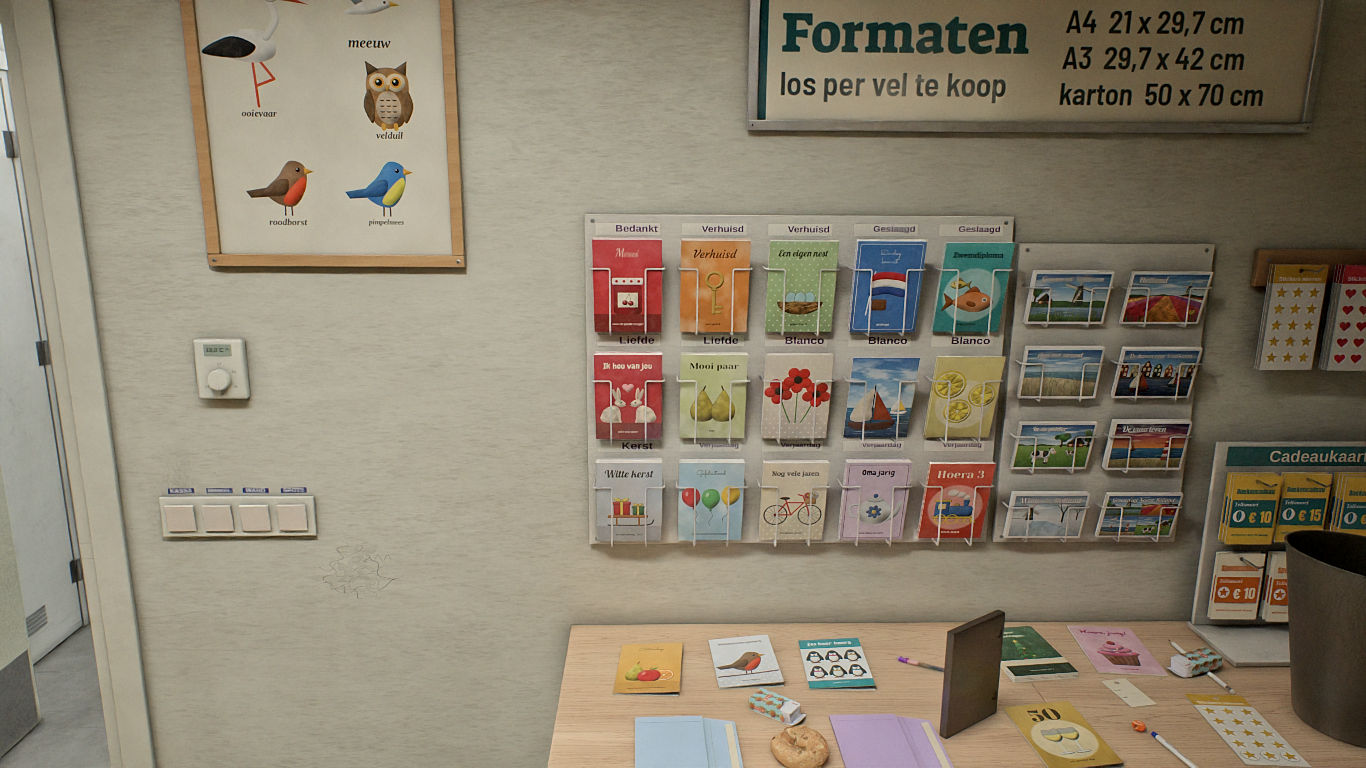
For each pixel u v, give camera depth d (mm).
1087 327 1798
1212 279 1799
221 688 1928
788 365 1744
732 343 1783
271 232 1717
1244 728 1585
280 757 1968
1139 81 1705
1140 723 1572
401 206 1714
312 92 1664
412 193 1709
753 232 1737
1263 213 1773
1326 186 1766
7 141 3272
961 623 1935
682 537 1851
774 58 1676
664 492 1847
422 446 1825
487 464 1837
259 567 1871
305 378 1787
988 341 1798
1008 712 1619
